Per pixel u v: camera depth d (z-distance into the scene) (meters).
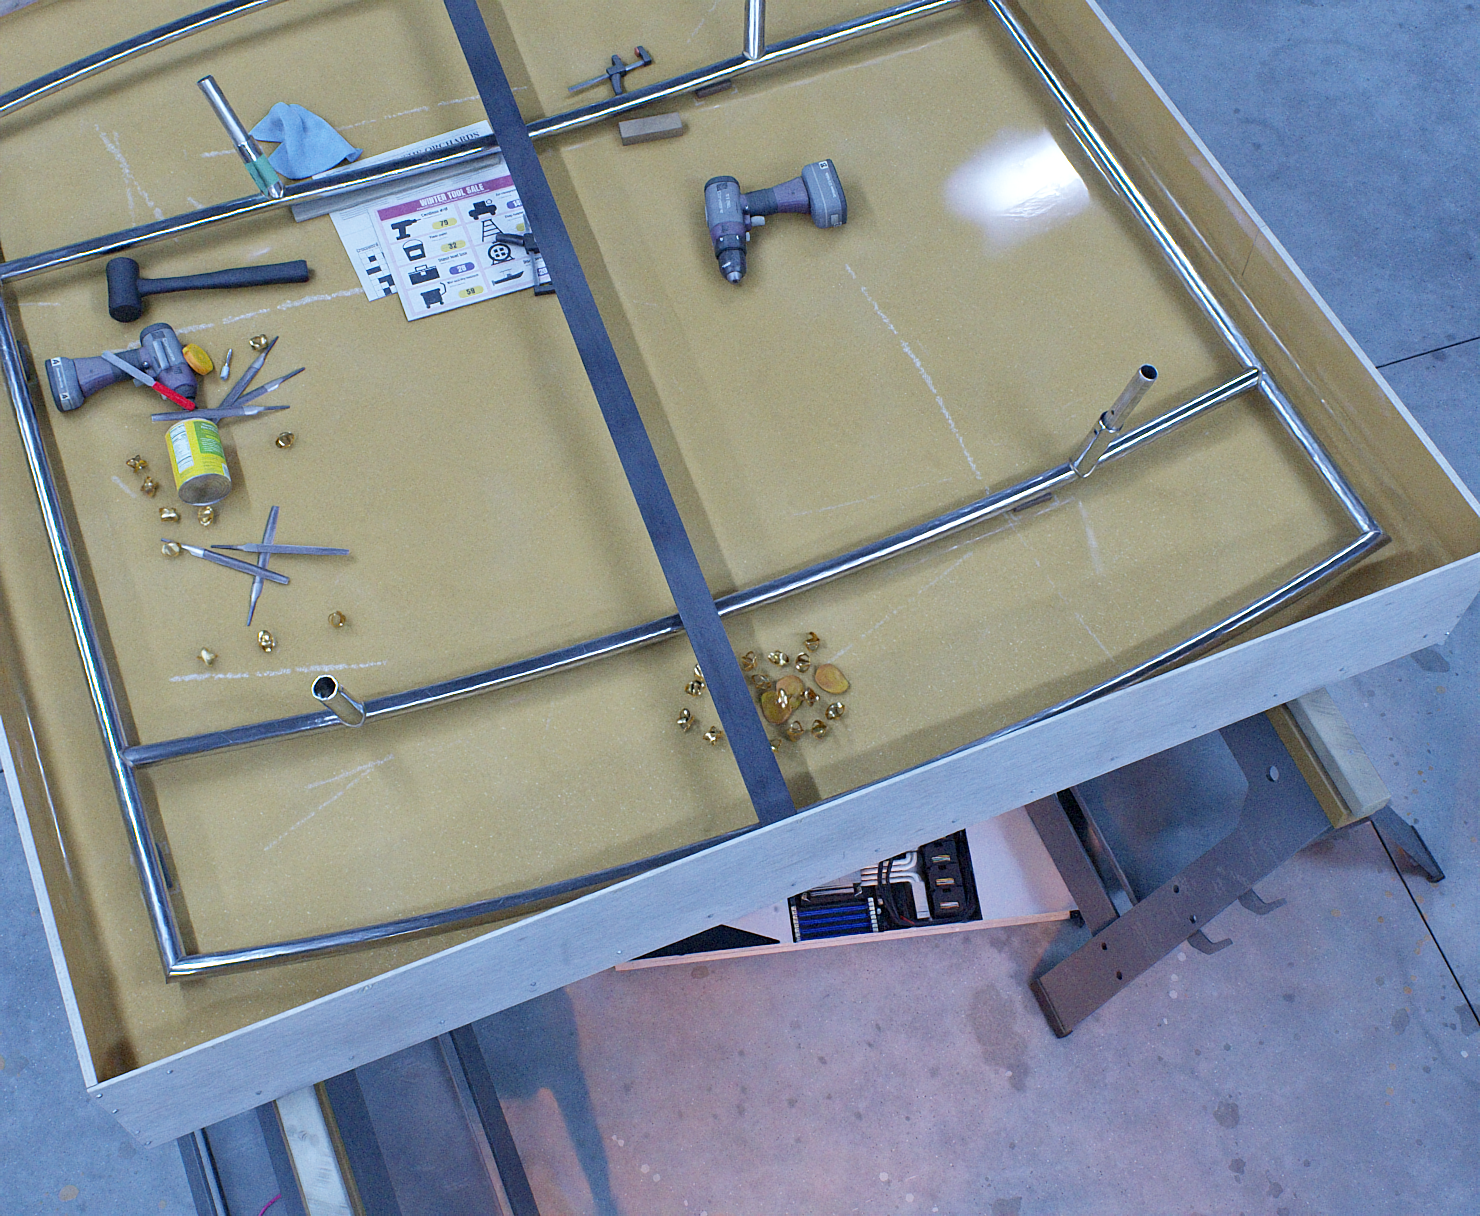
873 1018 3.410
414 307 3.088
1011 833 3.527
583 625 2.829
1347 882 3.532
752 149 3.247
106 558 2.853
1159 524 2.897
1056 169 3.206
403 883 2.631
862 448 2.972
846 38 3.303
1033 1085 3.356
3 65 3.309
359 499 2.921
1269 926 3.492
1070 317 3.072
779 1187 3.273
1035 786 2.773
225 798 2.679
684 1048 3.383
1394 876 3.538
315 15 3.390
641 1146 3.303
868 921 3.476
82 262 3.069
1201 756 3.401
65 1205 3.253
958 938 3.479
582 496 2.933
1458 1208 3.262
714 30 3.371
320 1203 2.553
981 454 2.963
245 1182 3.050
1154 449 2.957
